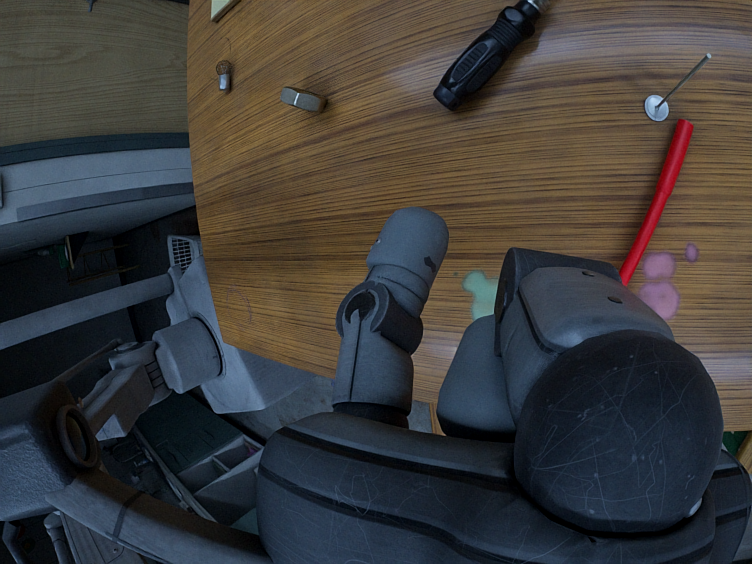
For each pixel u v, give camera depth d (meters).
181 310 0.730
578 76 0.176
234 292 0.478
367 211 0.307
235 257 0.454
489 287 0.256
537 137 0.207
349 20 0.265
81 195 0.952
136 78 1.127
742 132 0.111
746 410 0.131
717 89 0.115
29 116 0.736
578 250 0.209
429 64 0.237
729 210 0.132
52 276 3.254
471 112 0.230
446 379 0.070
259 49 0.341
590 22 0.157
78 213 1.048
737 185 0.124
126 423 0.371
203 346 0.631
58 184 0.862
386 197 0.292
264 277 0.423
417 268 0.112
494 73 0.199
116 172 1.074
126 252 3.944
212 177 0.450
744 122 0.108
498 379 0.059
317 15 0.283
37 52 0.681
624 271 0.178
